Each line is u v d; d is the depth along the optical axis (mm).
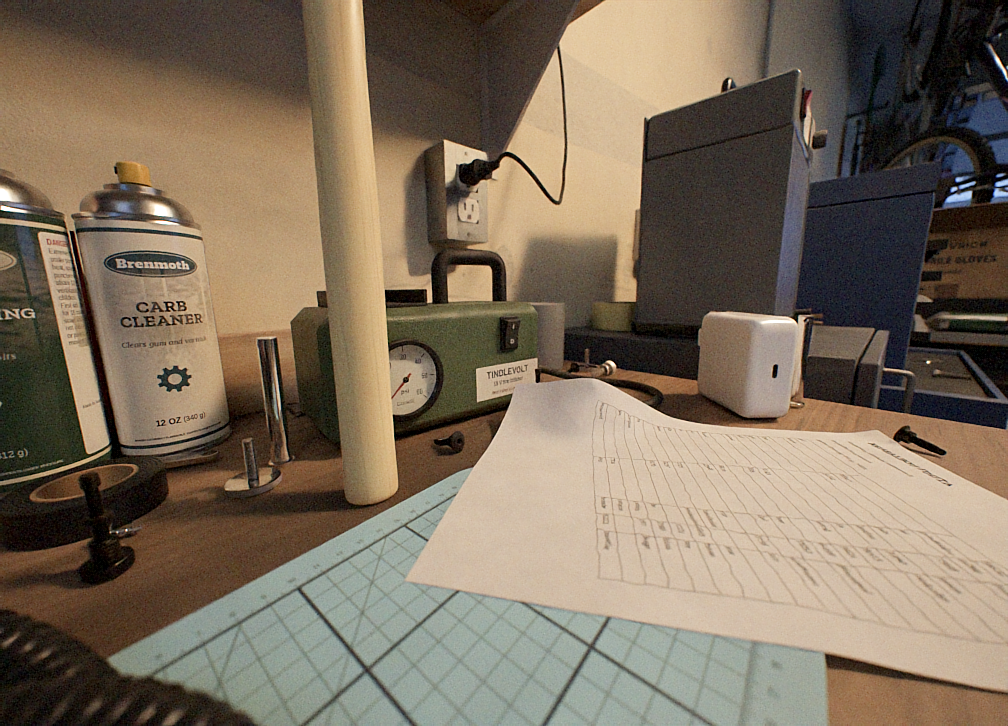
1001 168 1192
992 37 1464
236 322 368
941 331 1148
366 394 193
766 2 1318
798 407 360
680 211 521
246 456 222
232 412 355
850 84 2816
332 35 164
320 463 258
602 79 724
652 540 168
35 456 221
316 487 227
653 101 867
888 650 118
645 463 247
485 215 508
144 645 122
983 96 2500
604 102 737
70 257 239
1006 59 2936
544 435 288
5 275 206
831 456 253
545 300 686
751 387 316
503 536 172
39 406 220
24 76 266
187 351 268
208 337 284
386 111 445
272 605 137
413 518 188
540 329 511
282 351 378
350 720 100
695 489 214
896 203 668
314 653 118
